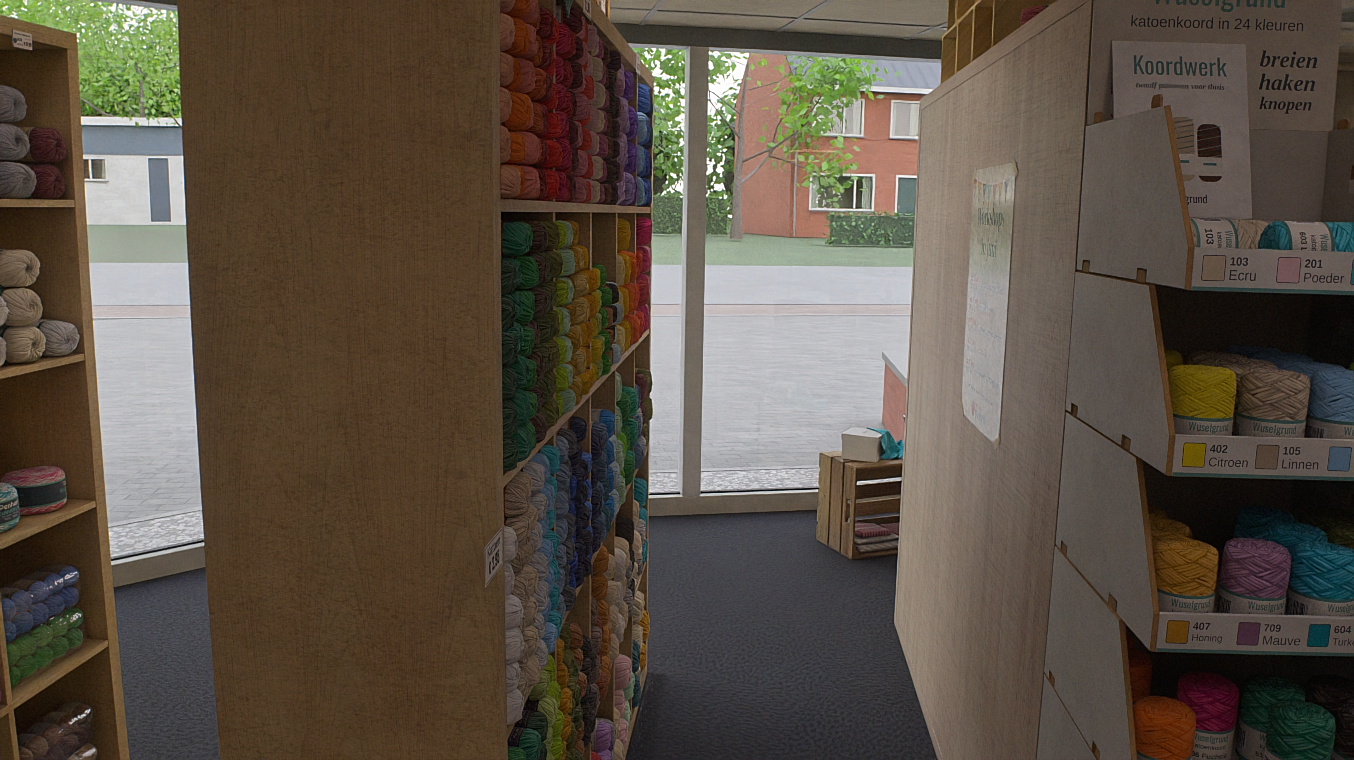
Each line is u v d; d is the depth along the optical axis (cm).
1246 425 128.3
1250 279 121.9
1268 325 163.5
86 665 245.7
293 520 130.3
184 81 122.7
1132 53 158.4
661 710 298.1
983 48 259.2
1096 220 156.0
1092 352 156.1
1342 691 140.4
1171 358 142.4
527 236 135.6
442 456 127.5
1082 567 157.8
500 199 125.8
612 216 228.6
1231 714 141.0
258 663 133.8
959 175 268.0
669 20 444.9
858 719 294.3
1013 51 211.5
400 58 120.5
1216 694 140.5
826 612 374.5
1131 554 137.3
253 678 134.2
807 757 273.0
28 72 224.3
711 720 292.6
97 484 239.1
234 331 127.1
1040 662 178.8
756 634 353.9
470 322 124.7
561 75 159.6
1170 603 130.6
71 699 247.5
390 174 122.7
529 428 142.9
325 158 122.9
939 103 301.2
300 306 126.0
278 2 120.5
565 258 167.9
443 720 133.0
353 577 130.9
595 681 211.8
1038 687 179.4
